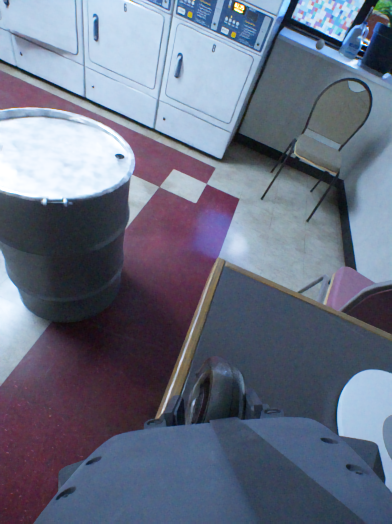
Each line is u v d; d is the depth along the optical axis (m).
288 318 0.417
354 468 0.075
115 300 1.339
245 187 2.352
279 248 1.964
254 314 0.403
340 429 0.320
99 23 1.991
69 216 0.733
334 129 2.130
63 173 0.760
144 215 1.772
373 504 0.059
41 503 0.842
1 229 0.777
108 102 2.396
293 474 0.052
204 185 2.189
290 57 2.245
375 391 0.361
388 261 1.632
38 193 0.688
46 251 0.815
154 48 1.995
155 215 1.803
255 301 0.419
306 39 2.406
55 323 1.188
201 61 1.962
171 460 0.082
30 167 0.738
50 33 2.106
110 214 0.835
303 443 0.088
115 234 0.936
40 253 0.812
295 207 2.386
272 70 2.343
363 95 1.968
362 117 2.039
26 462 0.889
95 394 1.065
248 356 0.357
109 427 1.012
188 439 0.097
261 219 2.124
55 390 1.035
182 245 1.703
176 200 1.966
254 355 0.361
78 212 0.736
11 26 2.107
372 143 2.496
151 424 0.145
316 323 0.427
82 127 0.931
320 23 2.586
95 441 0.974
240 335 0.374
